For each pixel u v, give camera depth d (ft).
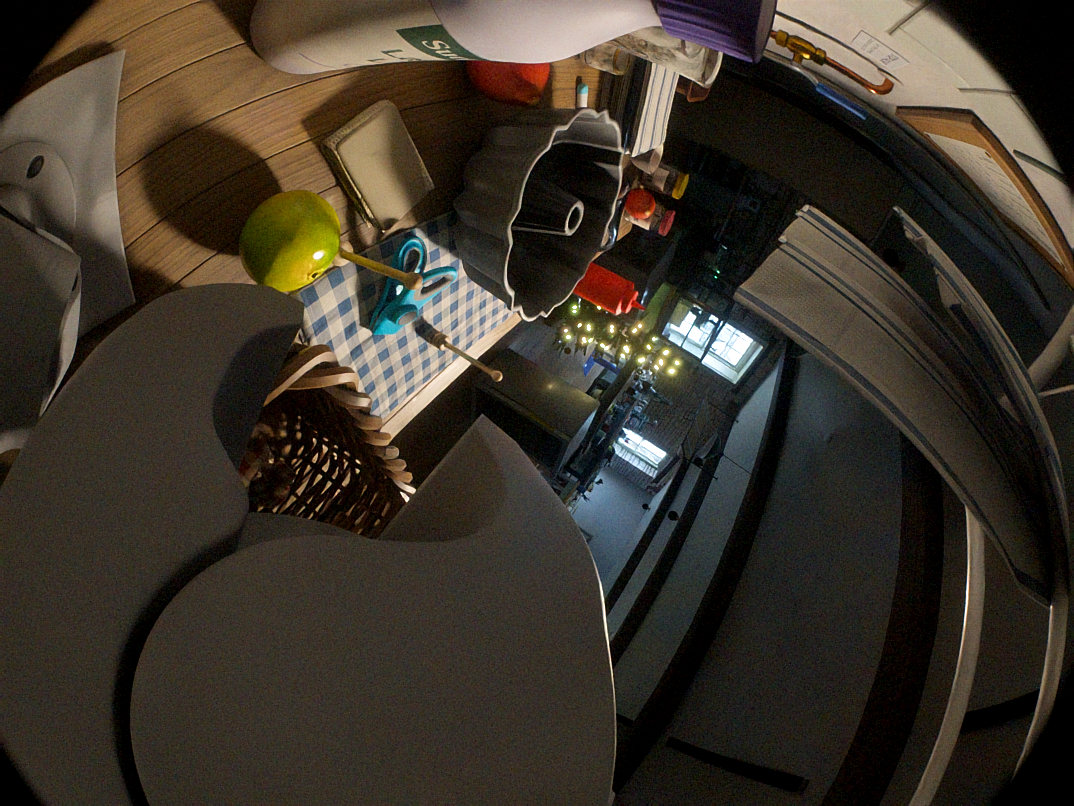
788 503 10.125
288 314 0.216
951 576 2.628
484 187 0.950
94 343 0.399
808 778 2.774
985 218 0.791
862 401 8.104
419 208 1.025
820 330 0.388
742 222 15.759
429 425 8.538
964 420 0.295
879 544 4.942
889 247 8.436
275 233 0.539
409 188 0.867
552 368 14.467
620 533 36.492
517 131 0.871
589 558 0.224
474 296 1.596
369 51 0.318
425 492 0.316
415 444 8.457
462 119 0.892
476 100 0.870
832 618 5.164
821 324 0.389
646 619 16.289
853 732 2.721
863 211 3.645
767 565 9.222
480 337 1.859
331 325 1.009
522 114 0.914
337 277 0.928
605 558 35.061
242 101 0.391
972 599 0.390
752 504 11.843
